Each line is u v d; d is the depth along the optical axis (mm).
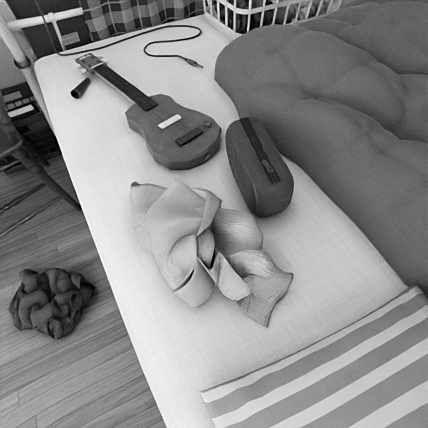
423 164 552
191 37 1087
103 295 1190
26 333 1104
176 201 585
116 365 1047
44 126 1451
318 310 546
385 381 401
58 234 1347
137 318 543
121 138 799
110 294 1192
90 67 929
